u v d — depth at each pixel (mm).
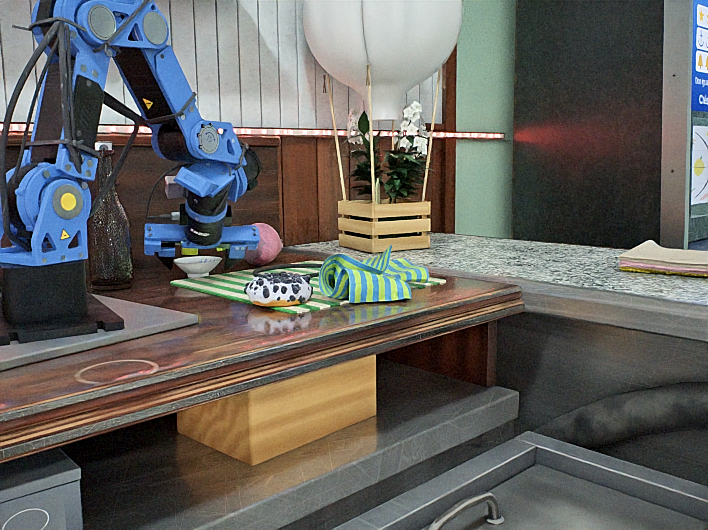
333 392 859
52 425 546
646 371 976
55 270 727
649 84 1597
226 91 1282
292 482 737
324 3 1202
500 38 1841
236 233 1036
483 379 1028
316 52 1279
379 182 1398
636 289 922
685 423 885
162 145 912
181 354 663
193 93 884
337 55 1233
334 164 1483
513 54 1889
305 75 1405
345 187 1511
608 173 1691
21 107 1041
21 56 1034
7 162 1017
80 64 749
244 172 987
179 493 716
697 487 830
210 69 1255
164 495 712
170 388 615
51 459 652
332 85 1459
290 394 807
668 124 1576
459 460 938
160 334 739
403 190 1293
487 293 940
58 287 732
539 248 1331
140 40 807
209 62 1252
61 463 644
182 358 650
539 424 1113
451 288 972
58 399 548
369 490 819
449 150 1723
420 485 845
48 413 542
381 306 862
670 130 1574
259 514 697
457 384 1044
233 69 1288
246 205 1314
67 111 720
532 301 980
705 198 1683
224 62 1273
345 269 860
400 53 1205
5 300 718
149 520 664
